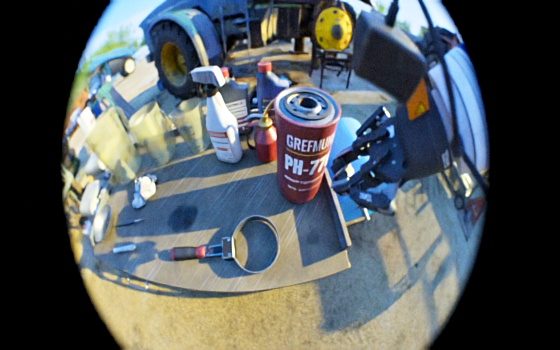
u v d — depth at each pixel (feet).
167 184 1.404
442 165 0.238
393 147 0.419
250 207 1.248
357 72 0.247
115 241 0.941
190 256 0.934
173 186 1.387
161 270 0.889
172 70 7.427
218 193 1.334
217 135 1.261
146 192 1.251
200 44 5.414
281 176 1.065
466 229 2.349
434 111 0.223
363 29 0.206
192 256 0.938
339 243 1.032
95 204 2.489
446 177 4.043
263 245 1.063
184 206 1.253
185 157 1.627
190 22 4.746
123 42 53.663
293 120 0.712
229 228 1.143
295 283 0.895
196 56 6.072
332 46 7.125
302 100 0.828
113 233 0.988
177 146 1.758
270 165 1.502
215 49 6.434
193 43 5.652
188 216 1.196
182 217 1.182
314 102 0.812
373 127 0.597
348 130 1.442
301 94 0.869
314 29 6.610
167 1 5.101
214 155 1.617
